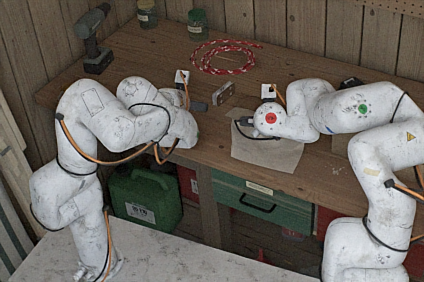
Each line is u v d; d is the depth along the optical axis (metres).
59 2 2.048
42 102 2.063
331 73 2.010
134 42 2.268
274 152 1.729
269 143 1.750
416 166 1.147
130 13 2.403
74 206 1.408
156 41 2.260
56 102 2.015
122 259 1.627
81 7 2.146
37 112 2.110
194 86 2.014
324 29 2.027
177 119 1.458
